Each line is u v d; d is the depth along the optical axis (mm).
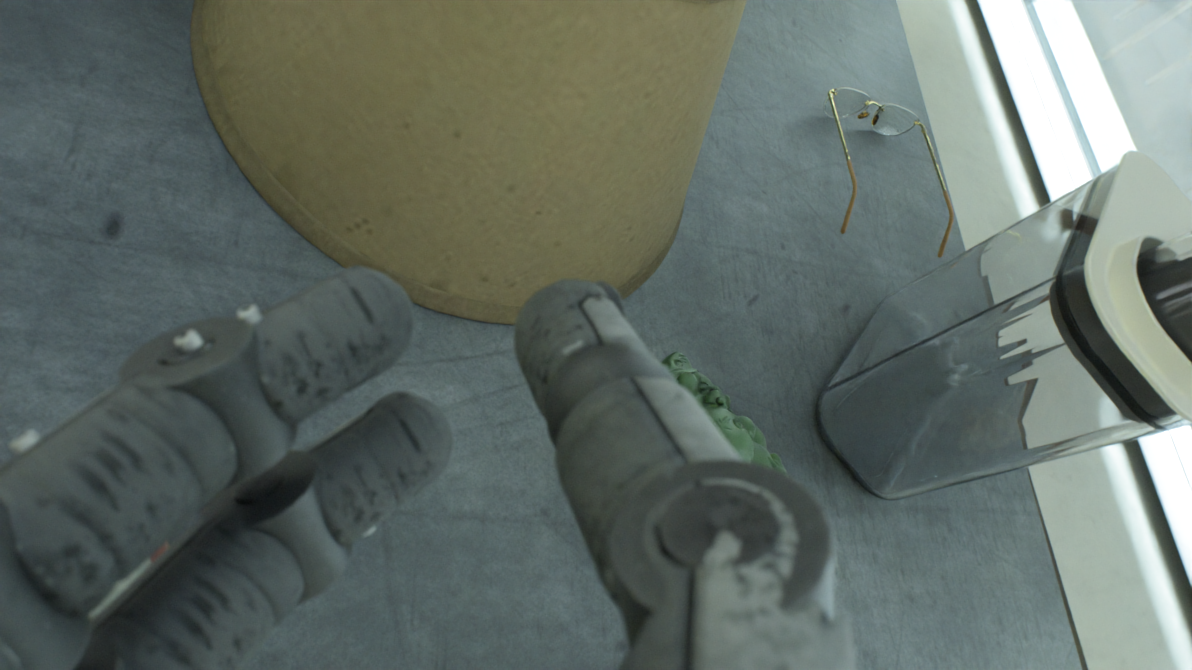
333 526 108
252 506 103
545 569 369
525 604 357
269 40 351
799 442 488
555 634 358
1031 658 515
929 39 1030
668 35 327
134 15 377
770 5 687
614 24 313
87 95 350
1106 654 694
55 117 339
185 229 348
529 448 390
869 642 451
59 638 75
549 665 351
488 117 333
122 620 89
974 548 531
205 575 94
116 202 337
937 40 1042
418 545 343
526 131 338
